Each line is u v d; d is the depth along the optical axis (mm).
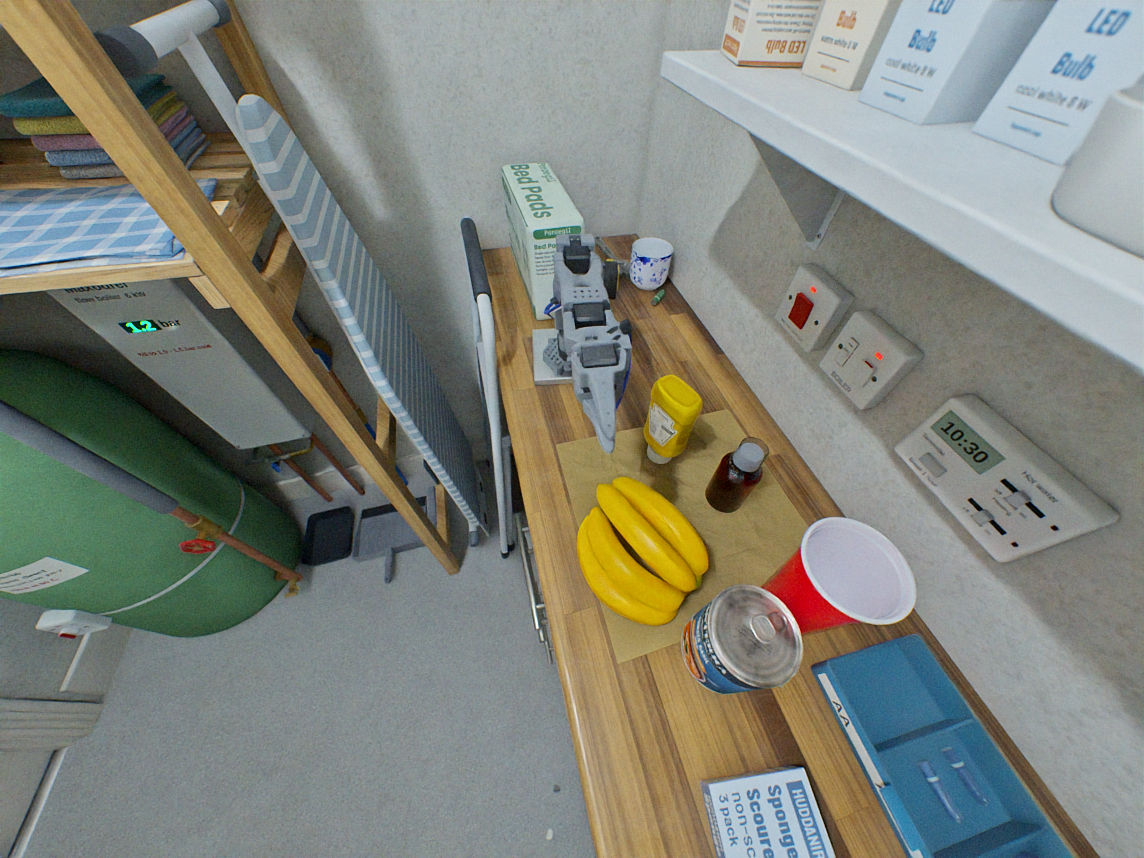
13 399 721
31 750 1009
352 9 642
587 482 585
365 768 1058
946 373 402
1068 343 314
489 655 1228
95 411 812
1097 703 342
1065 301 158
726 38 378
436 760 1072
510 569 1394
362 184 825
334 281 626
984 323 363
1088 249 160
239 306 500
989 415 362
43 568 796
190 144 622
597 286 449
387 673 1191
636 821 366
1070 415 321
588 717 412
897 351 421
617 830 362
